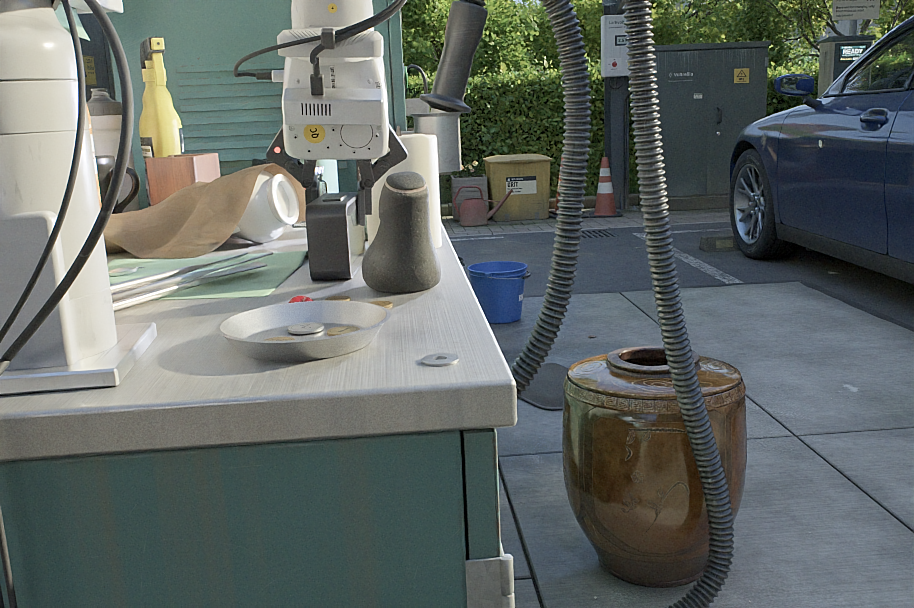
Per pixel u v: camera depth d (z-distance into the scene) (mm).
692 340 3826
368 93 817
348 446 532
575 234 1608
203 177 1277
